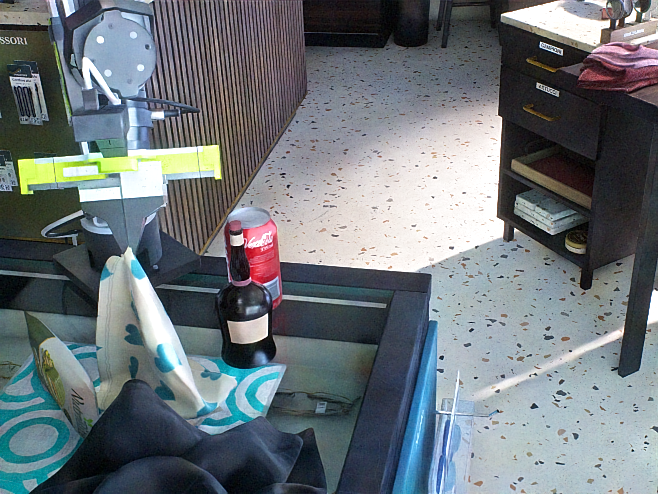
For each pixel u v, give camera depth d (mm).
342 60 4556
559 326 2526
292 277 1153
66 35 797
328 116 3928
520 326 2534
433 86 4183
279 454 854
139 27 785
